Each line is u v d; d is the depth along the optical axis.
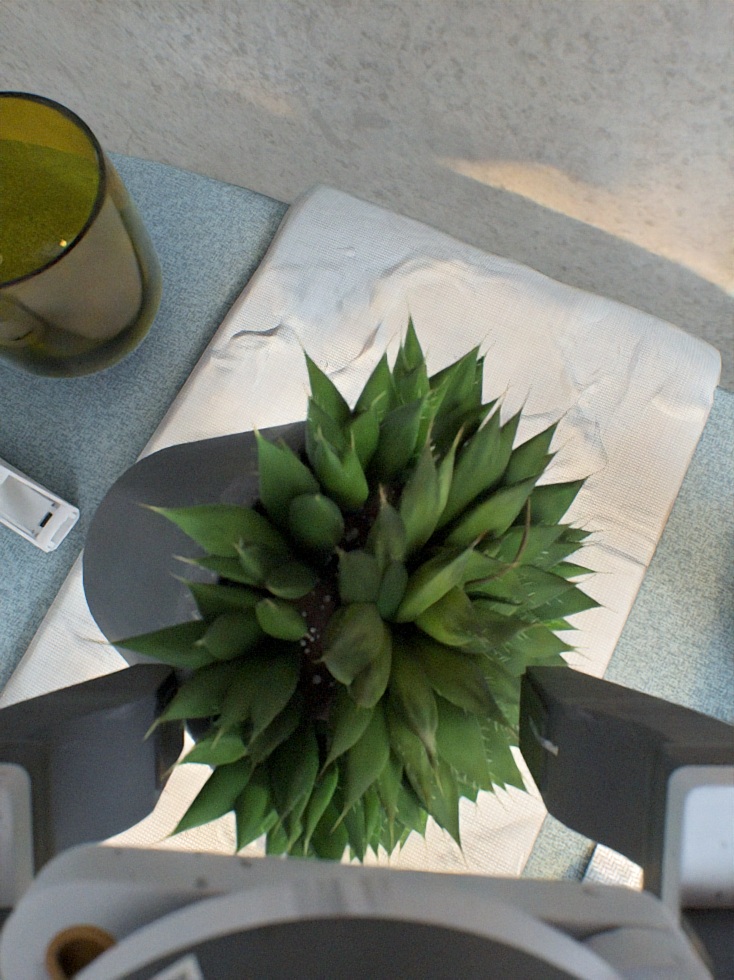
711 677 0.283
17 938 0.059
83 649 0.288
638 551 0.294
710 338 0.385
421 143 0.357
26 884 0.079
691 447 0.305
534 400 0.311
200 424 0.311
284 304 0.325
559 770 0.132
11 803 0.076
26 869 0.079
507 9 0.273
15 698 0.283
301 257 0.331
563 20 0.266
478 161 0.350
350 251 0.331
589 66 0.278
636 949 0.057
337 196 0.343
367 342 0.321
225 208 0.344
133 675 0.143
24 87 0.484
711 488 0.302
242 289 0.333
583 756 0.128
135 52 0.397
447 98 0.324
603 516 0.297
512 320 0.319
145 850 0.063
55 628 0.290
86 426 0.317
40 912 0.058
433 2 0.285
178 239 0.341
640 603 0.291
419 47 0.307
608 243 0.358
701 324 0.379
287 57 0.348
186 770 0.276
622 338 0.316
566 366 0.315
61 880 0.059
